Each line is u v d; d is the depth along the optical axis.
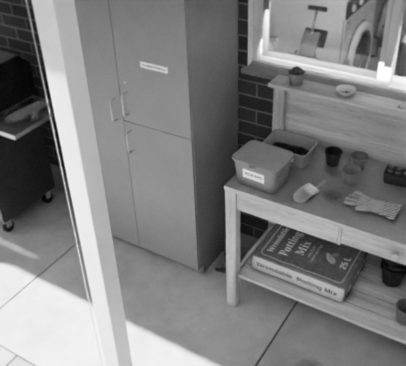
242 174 2.869
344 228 2.643
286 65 3.153
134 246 3.853
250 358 3.089
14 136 3.358
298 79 2.960
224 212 3.634
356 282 3.174
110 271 2.375
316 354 3.097
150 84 2.966
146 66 2.917
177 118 2.986
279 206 2.786
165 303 3.429
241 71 3.232
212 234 3.570
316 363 3.049
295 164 3.016
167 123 3.043
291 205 2.765
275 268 3.174
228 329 3.254
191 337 3.216
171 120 3.016
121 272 3.654
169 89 2.914
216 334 3.228
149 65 2.903
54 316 3.372
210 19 2.837
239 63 3.242
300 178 2.946
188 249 3.486
